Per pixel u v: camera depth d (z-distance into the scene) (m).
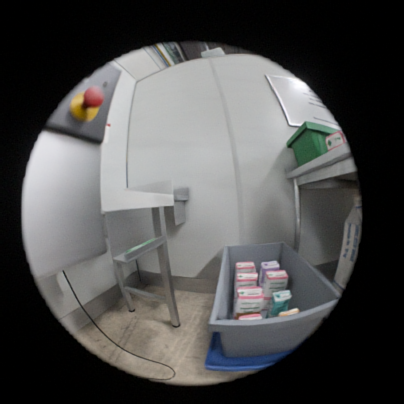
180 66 0.828
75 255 0.134
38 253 0.076
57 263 0.103
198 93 0.823
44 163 0.086
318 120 0.523
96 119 0.147
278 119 0.669
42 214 0.090
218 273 0.908
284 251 0.629
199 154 0.877
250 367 0.191
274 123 0.685
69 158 0.126
